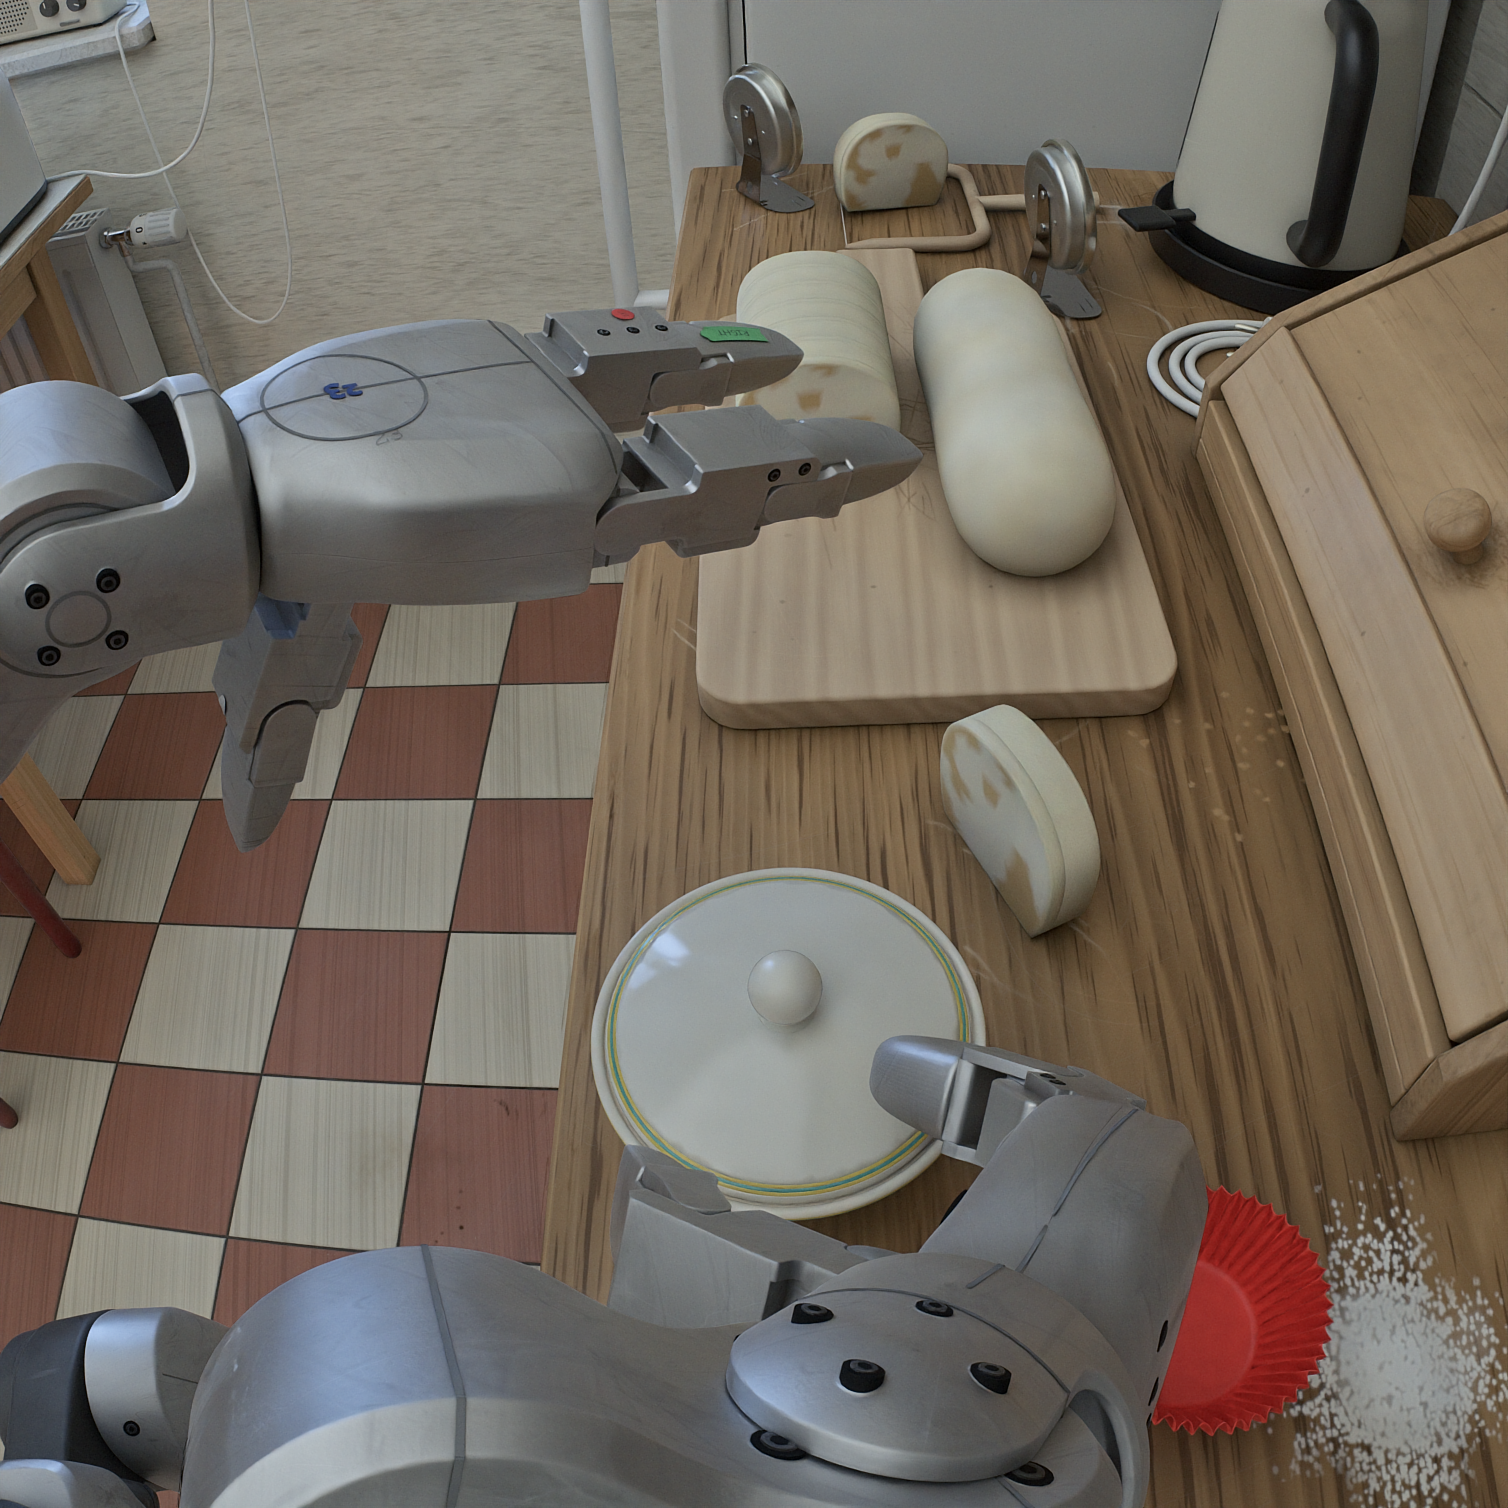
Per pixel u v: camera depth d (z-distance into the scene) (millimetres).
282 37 1340
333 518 247
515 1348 109
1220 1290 359
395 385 267
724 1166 328
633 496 279
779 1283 197
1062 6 783
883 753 504
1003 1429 117
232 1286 1201
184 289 1541
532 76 1406
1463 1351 338
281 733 300
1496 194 771
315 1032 1403
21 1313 1162
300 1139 1315
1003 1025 425
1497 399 458
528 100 1431
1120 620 523
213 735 1709
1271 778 489
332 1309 114
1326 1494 314
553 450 265
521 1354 108
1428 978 383
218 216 1531
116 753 1694
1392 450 479
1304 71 616
